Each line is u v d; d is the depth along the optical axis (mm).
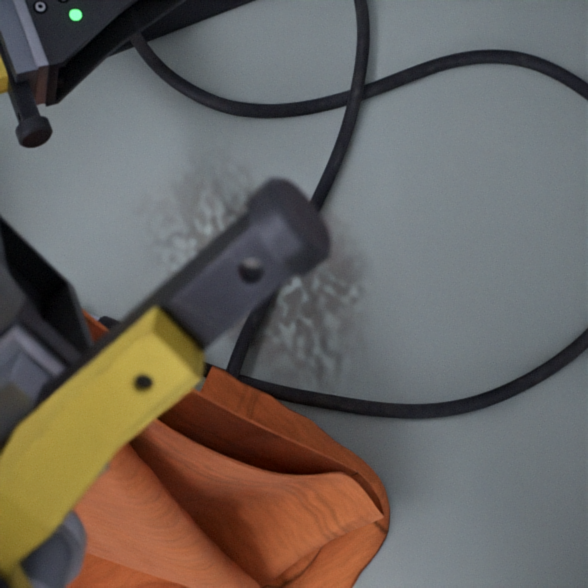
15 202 604
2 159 611
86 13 476
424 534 558
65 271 594
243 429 417
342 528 519
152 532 425
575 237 596
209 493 466
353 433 571
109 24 505
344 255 594
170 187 606
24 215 602
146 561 483
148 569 501
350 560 551
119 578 541
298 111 610
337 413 573
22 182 607
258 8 632
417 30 628
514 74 620
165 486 436
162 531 423
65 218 602
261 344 582
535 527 558
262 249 173
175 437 359
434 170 606
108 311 588
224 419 403
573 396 574
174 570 475
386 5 632
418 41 626
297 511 509
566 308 586
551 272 591
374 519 521
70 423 179
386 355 581
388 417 569
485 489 563
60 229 600
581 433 570
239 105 610
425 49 625
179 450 384
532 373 571
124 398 178
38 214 602
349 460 551
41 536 180
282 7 632
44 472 178
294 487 494
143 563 491
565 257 593
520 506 561
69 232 600
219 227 600
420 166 607
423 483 564
